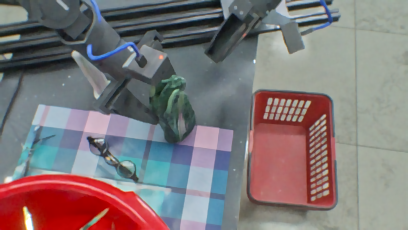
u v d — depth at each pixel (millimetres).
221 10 723
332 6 1741
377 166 1428
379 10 1726
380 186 1397
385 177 1410
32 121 659
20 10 1776
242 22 473
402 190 1389
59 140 642
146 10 729
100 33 463
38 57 691
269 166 1433
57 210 546
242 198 1390
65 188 469
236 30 478
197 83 682
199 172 613
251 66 694
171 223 581
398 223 1342
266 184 1405
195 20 716
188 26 729
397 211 1359
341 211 1363
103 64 490
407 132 1481
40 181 469
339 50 1643
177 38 699
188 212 587
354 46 1649
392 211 1359
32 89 685
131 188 605
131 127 649
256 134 1488
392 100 1539
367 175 1415
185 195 598
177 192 601
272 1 485
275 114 1437
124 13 727
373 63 1612
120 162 614
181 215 586
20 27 717
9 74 699
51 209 538
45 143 640
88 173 617
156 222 448
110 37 478
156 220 449
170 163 620
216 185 604
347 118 1511
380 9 1729
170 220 583
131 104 527
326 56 1632
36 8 421
